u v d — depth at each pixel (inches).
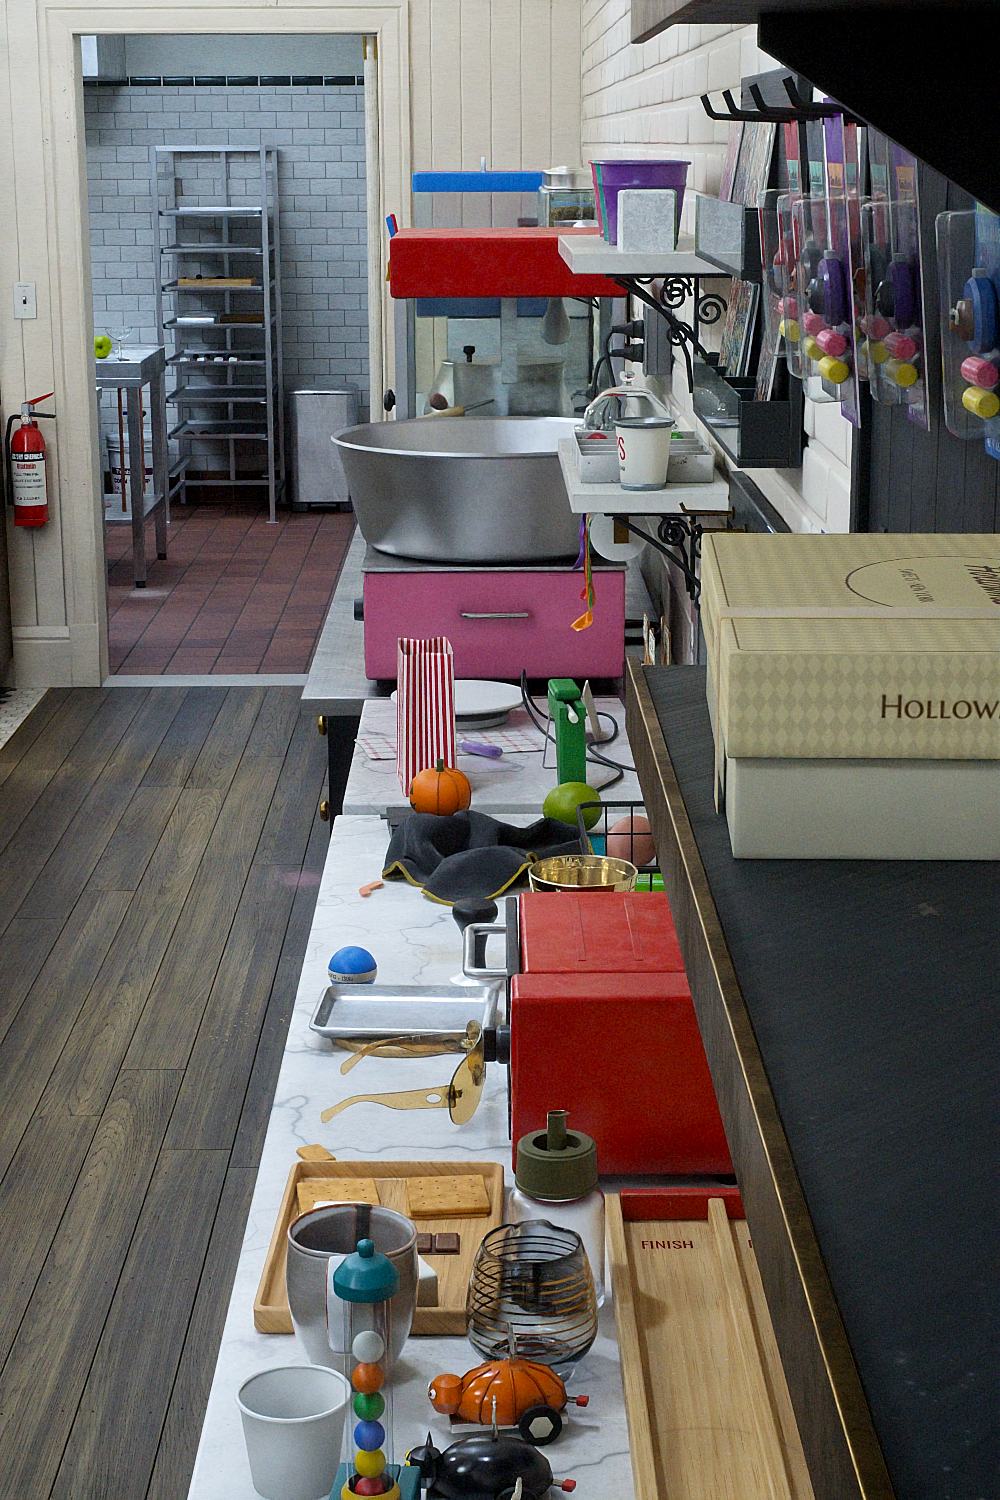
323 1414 58.52
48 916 222.81
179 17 297.16
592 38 270.04
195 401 448.74
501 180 234.23
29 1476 129.18
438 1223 73.87
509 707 136.76
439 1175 77.01
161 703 307.37
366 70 301.74
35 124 300.56
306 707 147.15
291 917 222.23
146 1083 183.13
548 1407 61.54
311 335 472.40
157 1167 168.08
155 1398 137.14
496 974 79.18
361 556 197.09
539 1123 75.94
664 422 118.54
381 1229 65.92
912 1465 17.24
